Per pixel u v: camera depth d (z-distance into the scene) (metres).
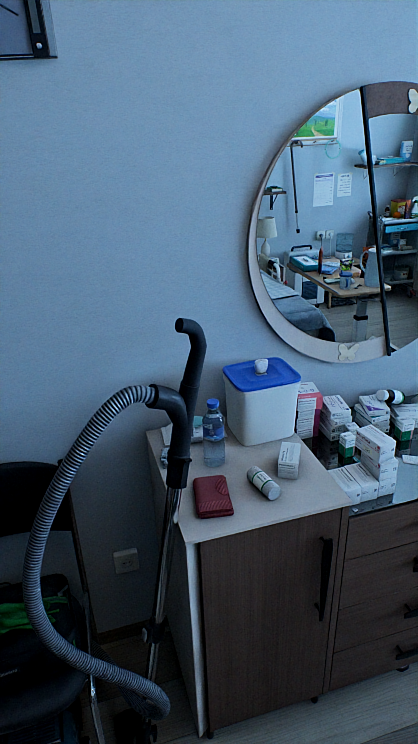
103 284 1.402
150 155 1.298
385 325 1.695
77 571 1.799
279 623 1.438
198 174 1.351
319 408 1.579
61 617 1.366
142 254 1.398
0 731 1.282
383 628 1.597
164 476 1.417
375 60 1.358
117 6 1.149
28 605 1.073
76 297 1.395
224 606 1.342
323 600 1.391
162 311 1.483
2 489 1.510
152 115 1.261
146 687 1.263
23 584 1.060
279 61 1.292
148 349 1.521
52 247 1.324
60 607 1.392
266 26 1.251
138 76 1.218
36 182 1.250
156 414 1.622
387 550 1.439
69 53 1.160
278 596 1.387
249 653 1.456
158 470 1.480
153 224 1.372
